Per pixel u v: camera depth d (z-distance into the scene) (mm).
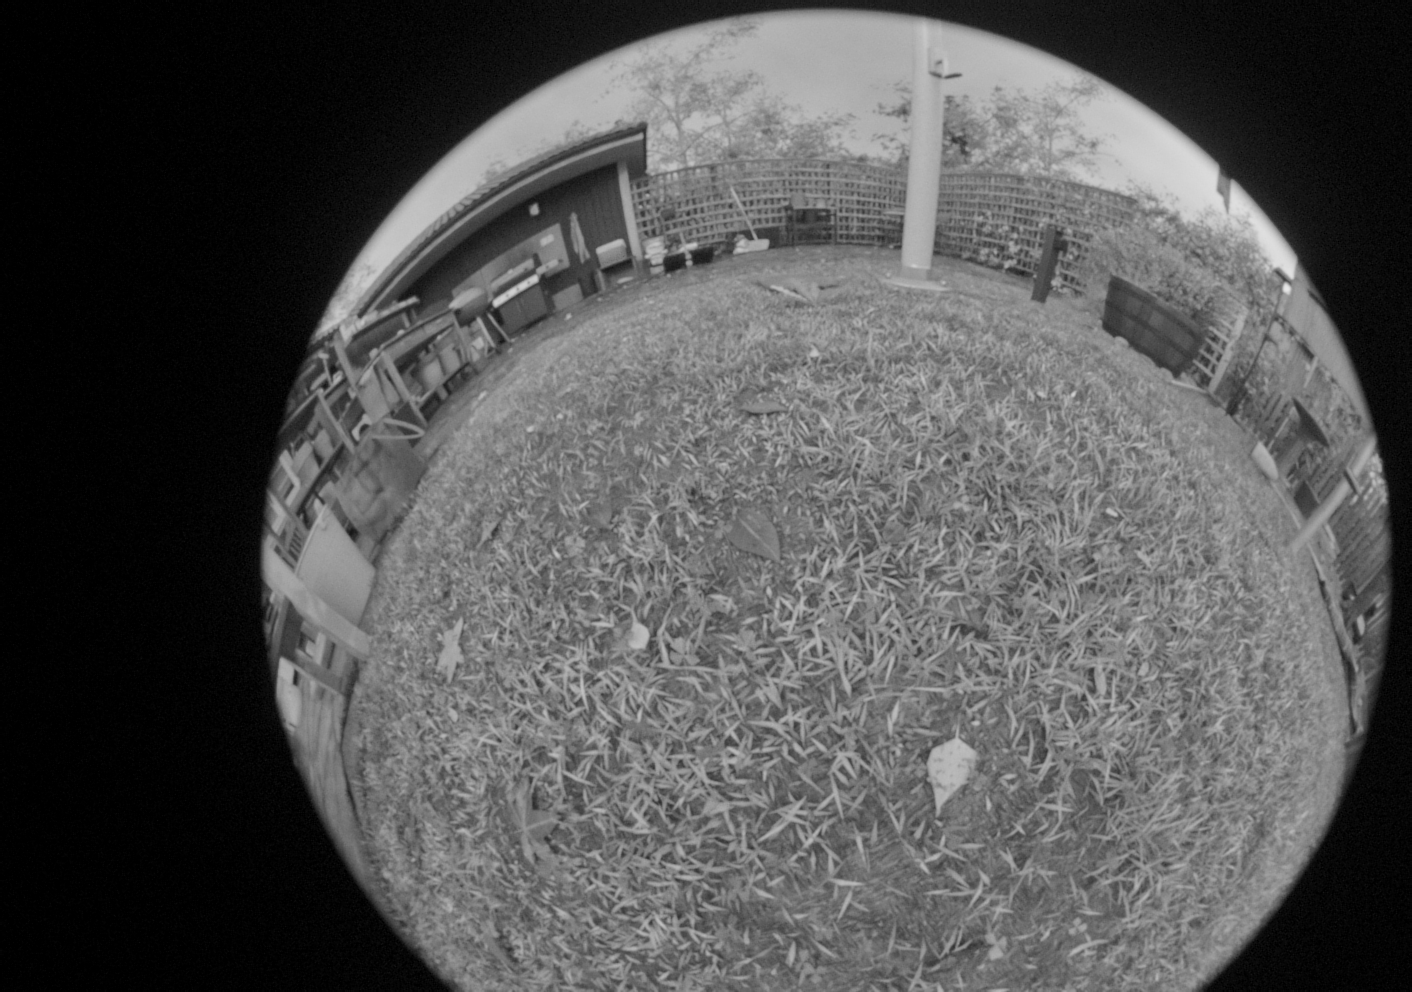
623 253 2605
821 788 170
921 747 183
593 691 184
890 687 205
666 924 108
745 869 139
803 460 323
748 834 153
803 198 2887
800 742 187
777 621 217
